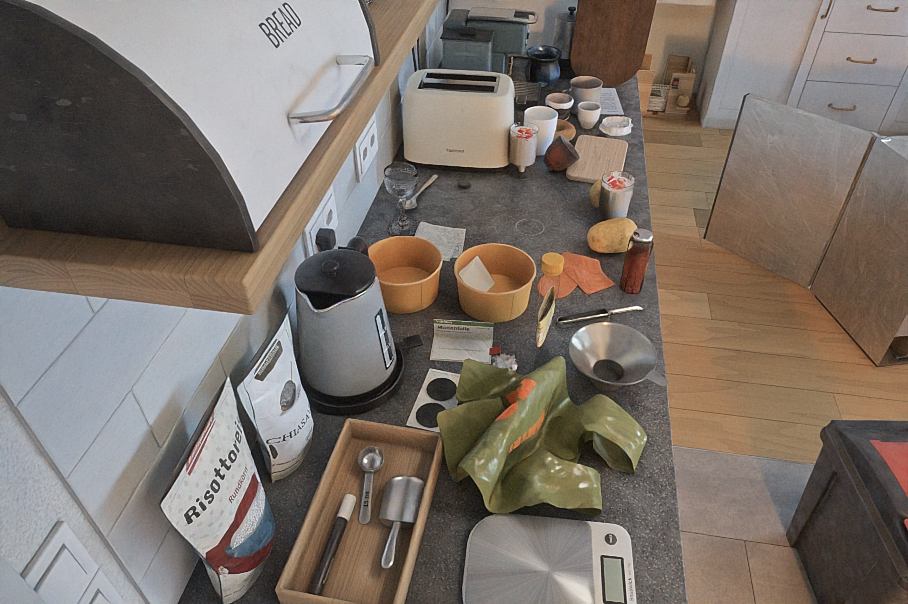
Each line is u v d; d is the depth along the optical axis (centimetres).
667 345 245.7
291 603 79.7
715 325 254.0
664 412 105.0
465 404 96.9
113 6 39.9
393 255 129.5
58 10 37.3
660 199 321.5
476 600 80.3
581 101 181.6
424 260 129.3
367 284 94.5
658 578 84.6
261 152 45.8
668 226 304.1
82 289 45.2
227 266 43.7
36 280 45.4
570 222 145.1
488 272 129.5
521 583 81.9
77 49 36.7
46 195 44.2
